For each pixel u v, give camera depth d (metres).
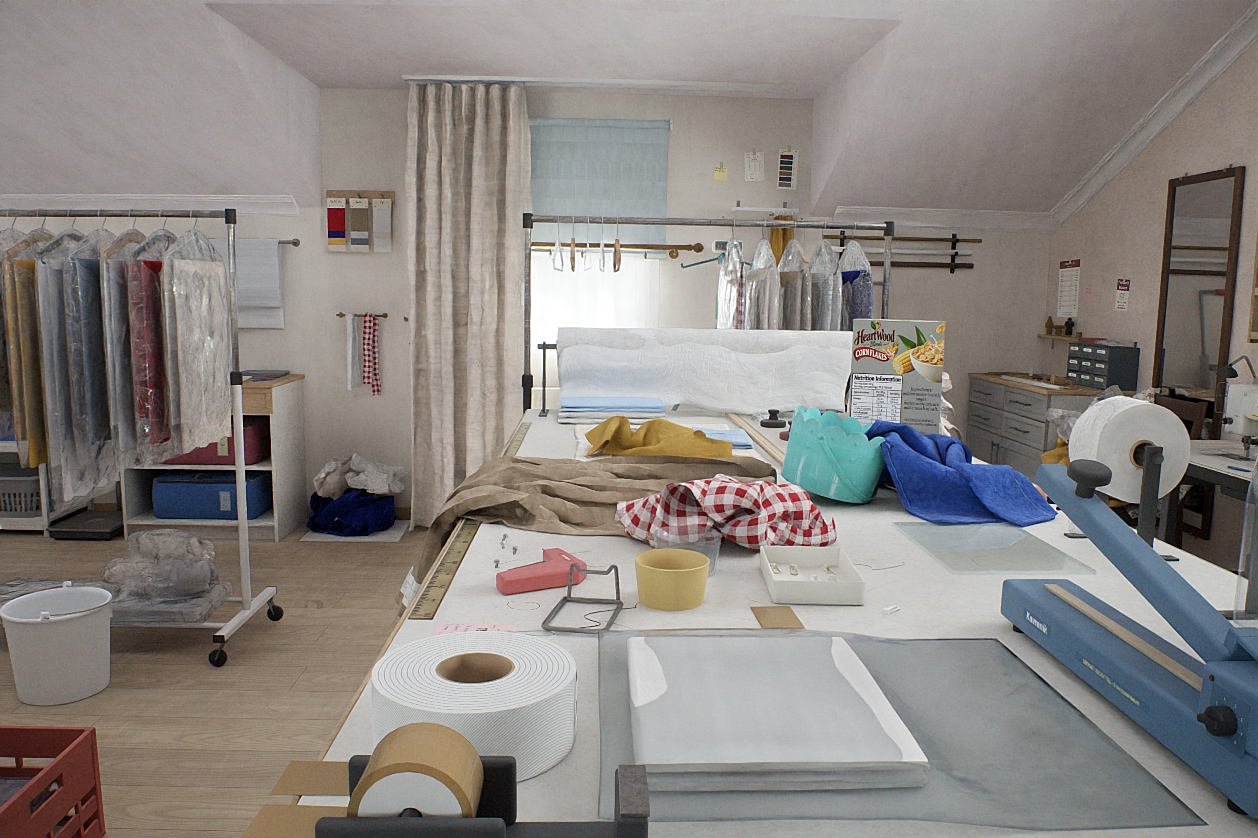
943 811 0.640
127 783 2.257
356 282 4.792
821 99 4.589
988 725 0.771
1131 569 0.804
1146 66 3.570
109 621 2.811
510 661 0.745
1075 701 0.818
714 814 0.634
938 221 4.835
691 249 4.699
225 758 2.400
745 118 4.753
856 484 1.558
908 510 1.531
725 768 0.659
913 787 0.672
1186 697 0.708
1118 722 0.776
